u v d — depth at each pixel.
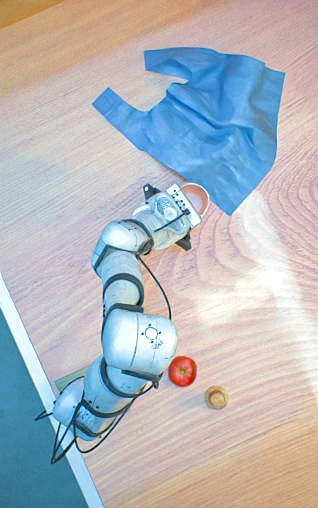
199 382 2.578
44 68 2.604
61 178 2.595
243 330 2.582
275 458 2.571
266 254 2.588
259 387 2.577
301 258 2.588
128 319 1.866
